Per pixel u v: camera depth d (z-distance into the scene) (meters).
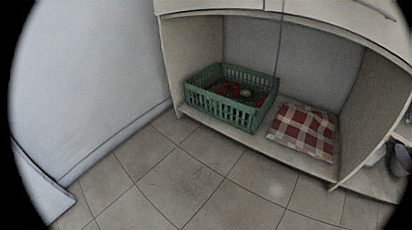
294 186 0.555
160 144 0.797
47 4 0.174
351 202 0.387
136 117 0.856
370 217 0.257
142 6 0.601
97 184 0.530
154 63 0.837
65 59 0.375
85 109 0.541
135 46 0.682
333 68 0.680
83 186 0.492
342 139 0.586
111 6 0.462
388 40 0.130
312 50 0.719
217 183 0.609
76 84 0.464
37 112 0.289
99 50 0.516
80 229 0.283
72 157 0.497
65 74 0.397
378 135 0.265
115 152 0.724
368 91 0.412
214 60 1.078
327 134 0.648
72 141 0.494
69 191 0.430
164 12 0.511
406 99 0.140
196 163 0.700
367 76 0.439
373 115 0.333
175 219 0.460
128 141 0.803
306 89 0.874
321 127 0.670
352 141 0.459
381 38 0.144
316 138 0.634
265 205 0.503
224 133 0.750
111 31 0.528
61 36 0.315
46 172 0.326
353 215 0.325
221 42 1.065
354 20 0.177
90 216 0.369
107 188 0.527
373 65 0.378
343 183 0.418
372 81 0.382
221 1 0.359
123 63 0.661
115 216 0.417
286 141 0.648
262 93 1.009
